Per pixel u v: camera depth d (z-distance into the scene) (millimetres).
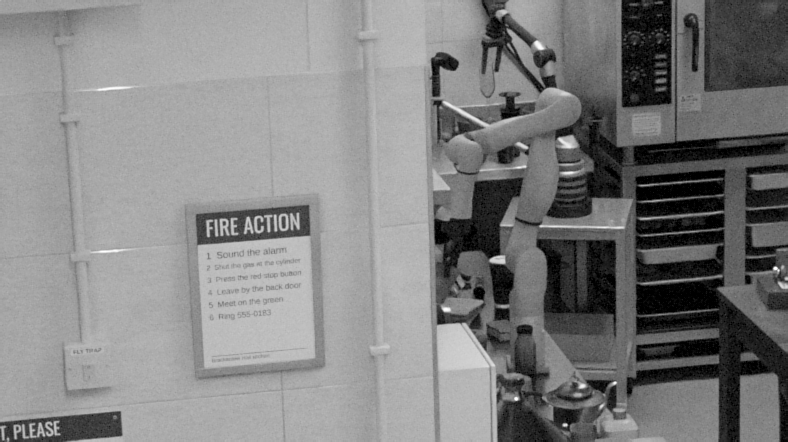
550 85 8017
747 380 8473
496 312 6608
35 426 4191
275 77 4089
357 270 4207
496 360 6210
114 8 4020
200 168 4114
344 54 4099
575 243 8453
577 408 5567
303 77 4097
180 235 4141
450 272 5890
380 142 4149
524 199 6018
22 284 4123
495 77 8851
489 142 5857
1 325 4138
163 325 4182
